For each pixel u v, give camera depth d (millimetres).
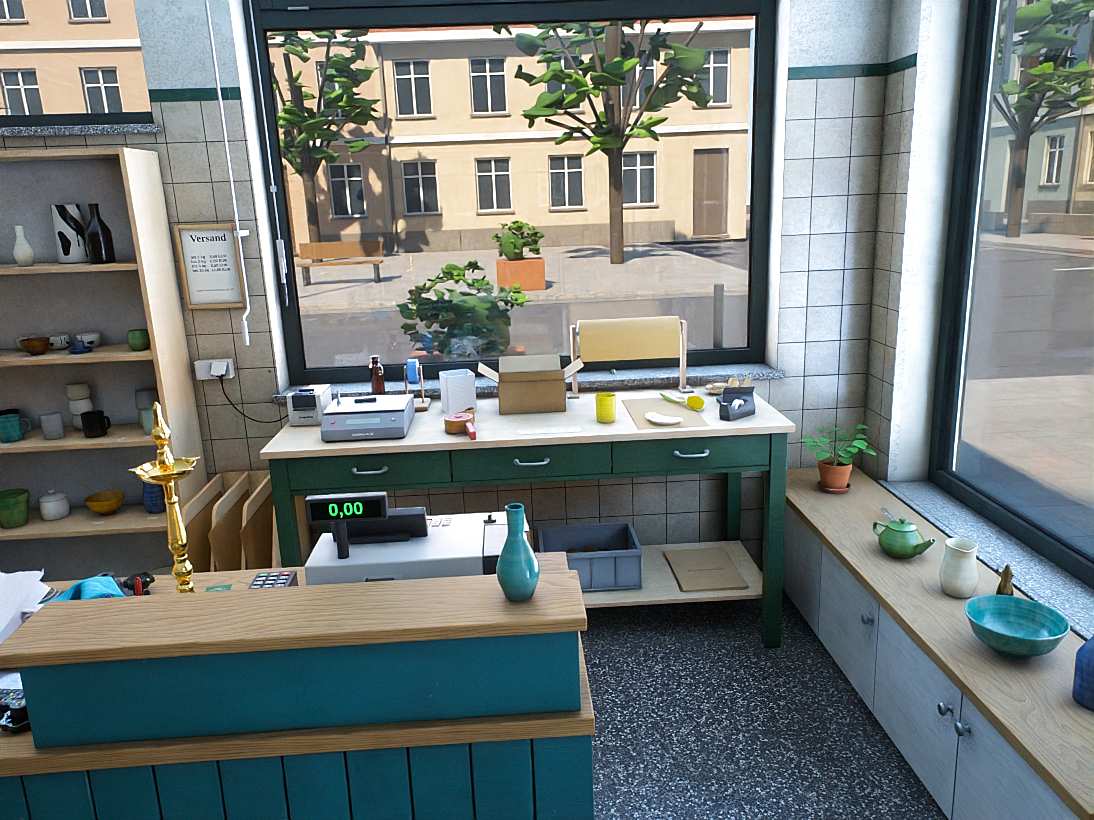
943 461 3442
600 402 3091
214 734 1320
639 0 3408
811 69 3341
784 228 3495
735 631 3368
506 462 3001
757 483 3774
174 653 1227
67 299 3421
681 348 3508
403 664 1305
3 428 3318
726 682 3025
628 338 3444
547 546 3554
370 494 1461
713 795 2471
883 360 3504
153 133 3290
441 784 1360
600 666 3157
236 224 3277
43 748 1311
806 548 3253
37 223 3343
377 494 1460
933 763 2329
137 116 3429
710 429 2981
